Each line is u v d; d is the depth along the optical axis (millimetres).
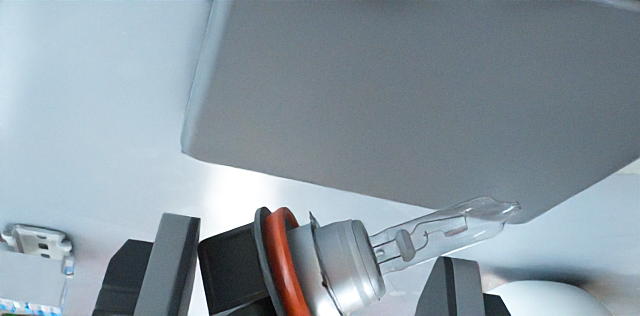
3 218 427
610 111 210
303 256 136
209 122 244
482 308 131
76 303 625
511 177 258
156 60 247
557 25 176
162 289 122
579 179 253
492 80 202
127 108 282
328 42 193
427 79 205
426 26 182
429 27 183
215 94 226
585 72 193
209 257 140
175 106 276
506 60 192
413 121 228
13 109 293
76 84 268
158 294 121
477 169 255
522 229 354
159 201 372
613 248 364
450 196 279
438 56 194
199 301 568
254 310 134
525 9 172
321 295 135
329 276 136
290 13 184
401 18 181
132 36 235
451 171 259
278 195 347
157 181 348
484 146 238
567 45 183
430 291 144
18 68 262
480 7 173
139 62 249
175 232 131
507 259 397
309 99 222
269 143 254
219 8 187
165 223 132
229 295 135
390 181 272
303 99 223
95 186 363
